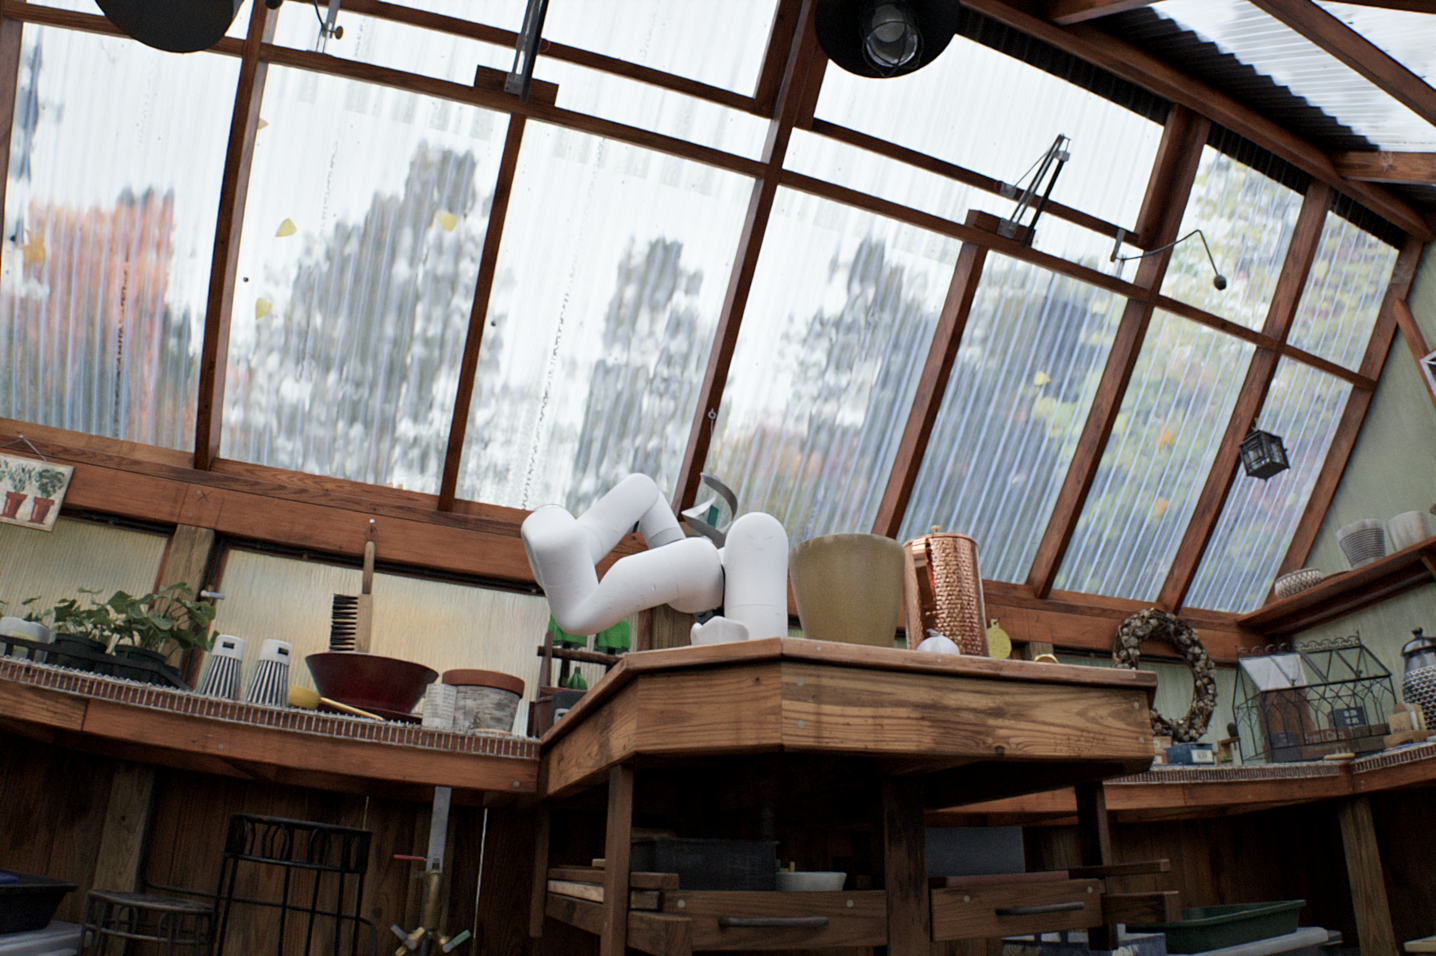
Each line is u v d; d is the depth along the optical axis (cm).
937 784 143.6
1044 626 248.0
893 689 83.0
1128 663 245.3
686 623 210.4
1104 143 218.1
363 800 174.6
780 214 204.9
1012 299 227.4
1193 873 236.4
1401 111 177.4
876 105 201.5
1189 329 244.0
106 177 168.1
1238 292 243.5
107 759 158.4
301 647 182.7
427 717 140.5
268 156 175.5
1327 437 274.5
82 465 175.1
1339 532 245.8
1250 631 279.7
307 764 123.3
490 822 181.8
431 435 204.5
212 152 171.2
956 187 212.3
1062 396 241.7
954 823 205.3
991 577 256.2
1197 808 195.3
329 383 195.8
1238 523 276.4
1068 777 113.0
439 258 192.1
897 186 209.5
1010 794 124.6
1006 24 198.3
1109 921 97.1
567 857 183.9
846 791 174.5
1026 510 252.4
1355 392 266.0
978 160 212.4
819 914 87.6
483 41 174.7
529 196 191.1
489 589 204.0
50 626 163.6
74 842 148.5
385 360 196.6
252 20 156.6
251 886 158.3
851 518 238.4
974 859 111.6
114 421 186.1
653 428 217.8
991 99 207.7
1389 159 206.2
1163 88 202.9
